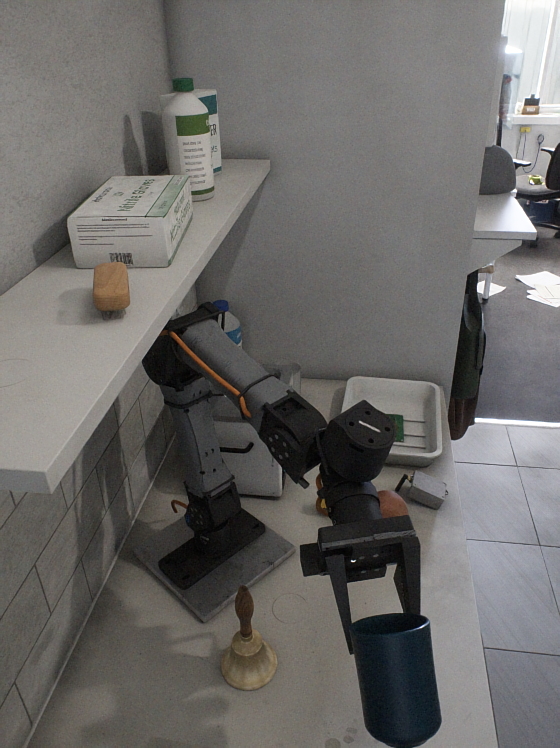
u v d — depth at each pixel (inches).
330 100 48.52
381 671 22.16
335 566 24.44
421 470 49.43
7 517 28.92
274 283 57.22
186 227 35.08
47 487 17.53
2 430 18.94
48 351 23.26
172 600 39.10
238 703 33.25
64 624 35.26
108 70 37.87
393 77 47.08
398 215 52.43
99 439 38.67
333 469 27.89
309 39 46.54
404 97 47.69
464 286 54.86
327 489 27.75
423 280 55.10
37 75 30.05
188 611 38.37
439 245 53.27
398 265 54.70
